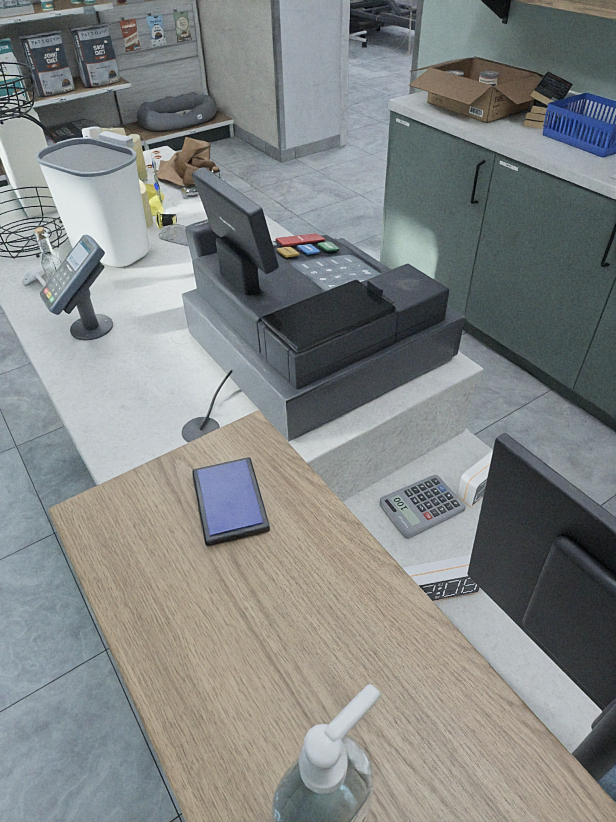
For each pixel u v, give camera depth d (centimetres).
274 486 78.4
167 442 109.4
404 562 110.5
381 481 124.5
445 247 263.9
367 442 112.8
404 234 283.6
